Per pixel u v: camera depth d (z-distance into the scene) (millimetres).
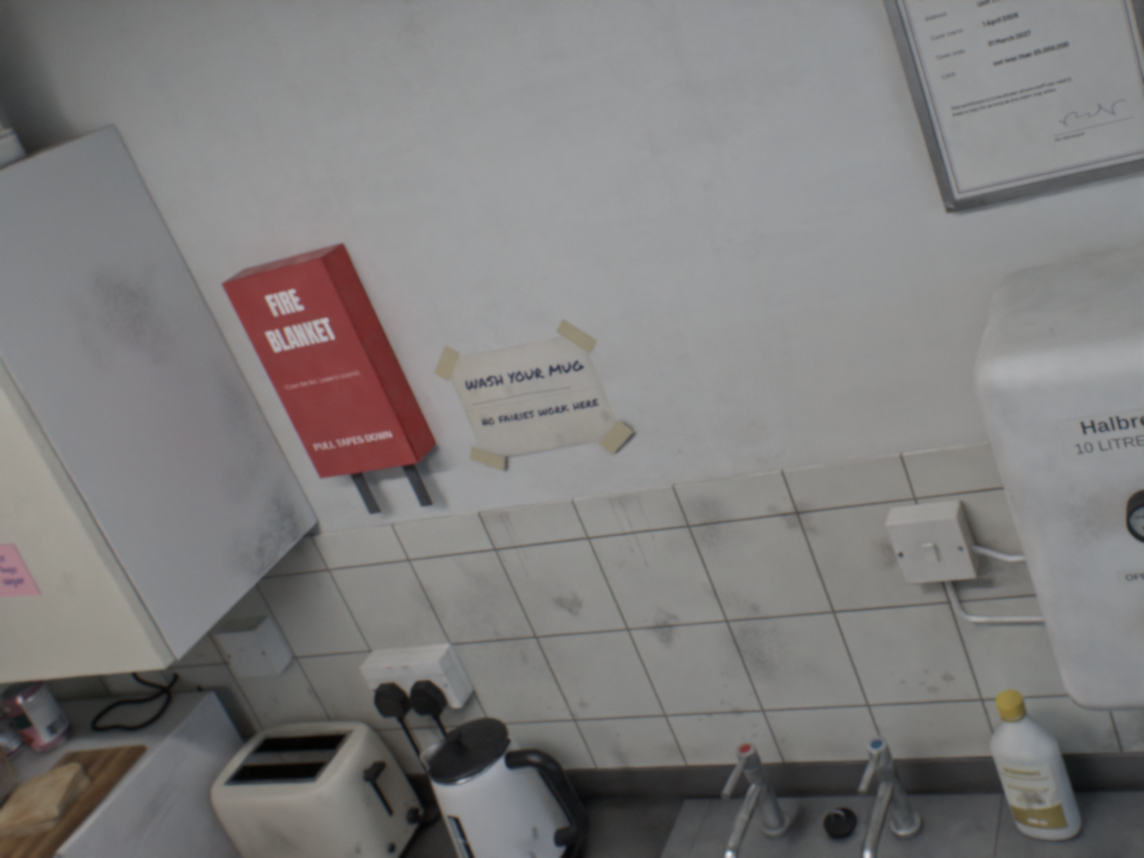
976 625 1494
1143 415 1051
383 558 1770
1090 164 1214
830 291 1376
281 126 1518
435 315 1566
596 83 1359
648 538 1599
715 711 1691
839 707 1617
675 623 1646
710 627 1630
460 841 1660
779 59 1282
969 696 1542
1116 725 1490
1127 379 1043
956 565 1422
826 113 1291
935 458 1414
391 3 1398
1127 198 1229
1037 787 1447
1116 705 1188
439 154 1463
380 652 1844
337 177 1524
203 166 1583
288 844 1807
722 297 1423
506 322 1535
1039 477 1108
